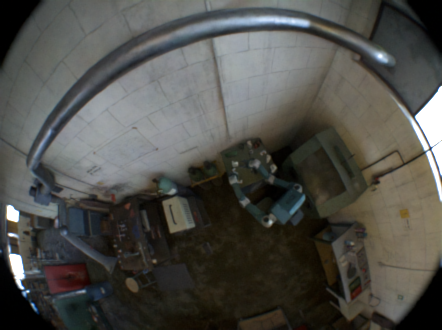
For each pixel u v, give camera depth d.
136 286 1.416
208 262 2.045
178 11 0.387
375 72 0.588
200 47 0.630
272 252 1.989
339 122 1.269
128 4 0.238
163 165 1.664
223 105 1.159
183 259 2.100
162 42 0.398
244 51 0.736
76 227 1.353
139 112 0.866
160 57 0.593
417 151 0.311
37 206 0.830
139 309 1.466
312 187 1.548
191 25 0.378
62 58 0.228
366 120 0.859
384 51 0.257
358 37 0.304
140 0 0.250
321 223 2.038
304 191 1.375
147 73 0.644
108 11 0.211
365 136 0.936
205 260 2.067
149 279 1.898
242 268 1.931
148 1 0.274
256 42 0.686
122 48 0.348
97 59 0.393
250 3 0.420
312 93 1.387
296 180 1.478
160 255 1.988
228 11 0.368
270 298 1.553
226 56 0.741
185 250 2.179
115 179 1.467
